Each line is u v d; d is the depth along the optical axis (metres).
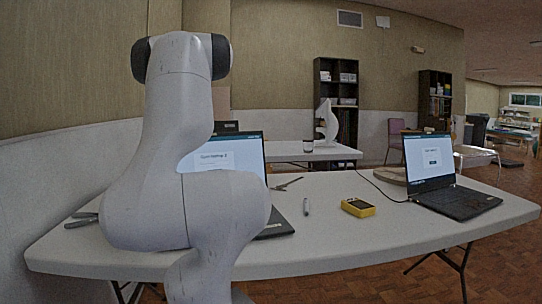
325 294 1.384
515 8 2.661
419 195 0.868
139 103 1.631
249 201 0.340
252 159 0.871
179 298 0.336
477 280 1.279
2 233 0.430
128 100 1.426
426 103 4.245
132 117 1.502
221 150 0.842
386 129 4.505
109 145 1.153
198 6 3.053
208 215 0.318
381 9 3.997
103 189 1.067
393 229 0.660
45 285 0.564
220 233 0.328
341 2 3.872
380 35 4.105
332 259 0.556
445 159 0.959
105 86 1.104
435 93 4.214
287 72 4.013
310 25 3.892
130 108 1.464
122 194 0.297
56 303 0.595
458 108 4.710
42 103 0.632
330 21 3.924
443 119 3.264
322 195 0.958
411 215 0.740
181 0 2.950
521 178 3.386
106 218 0.285
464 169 4.158
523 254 1.407
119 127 1.281
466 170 4.080
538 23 2.813
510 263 1.352
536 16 2.608
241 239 0.347
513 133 5.989
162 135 0.322
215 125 1.884
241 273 0.535
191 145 0.365
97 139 1.025
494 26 3.677
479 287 1.211
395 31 4.128
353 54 4.110
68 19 0.713
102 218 0.287
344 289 1.414
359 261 0.568
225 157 0.845
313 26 3.903
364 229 0.674
